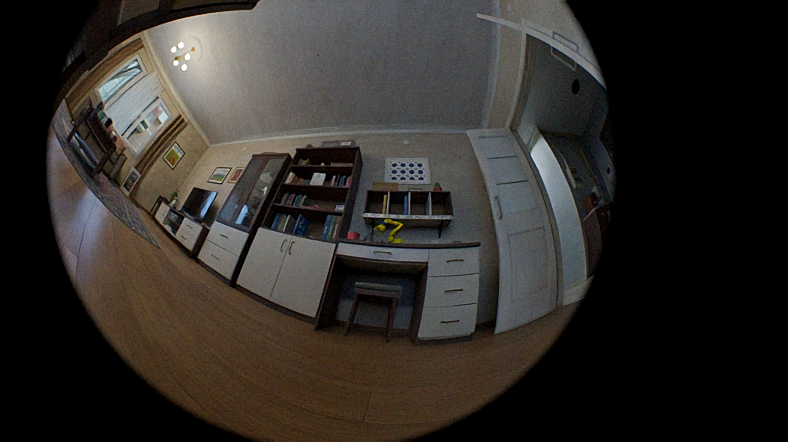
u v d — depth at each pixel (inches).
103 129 24.12
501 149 53.74
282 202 85.67
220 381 4.27
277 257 60.04
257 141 149.50
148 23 5.71
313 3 64.43
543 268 18.54
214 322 16.31
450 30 56.40
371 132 115.40
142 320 4.81
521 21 23.20
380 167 94.48
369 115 109.18
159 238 51.84
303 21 73.00
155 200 113.36
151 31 71.96
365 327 45.21
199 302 20.67
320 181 86.78
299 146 126.65
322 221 79.41
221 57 95.93
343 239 51.87
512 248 30.51
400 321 43.46
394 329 41.80
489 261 44.75
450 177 77.15
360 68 87.69
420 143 98.01
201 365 5.06
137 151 96.03
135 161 93.46
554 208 43.71
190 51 92.15
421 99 90.62
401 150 98.50
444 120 95.06
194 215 91.96
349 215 74.71
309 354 17.73
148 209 104.36
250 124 141.27
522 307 16.20
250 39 84.35
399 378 10.23
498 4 31.19
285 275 54.43
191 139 156.61
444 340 23.60
